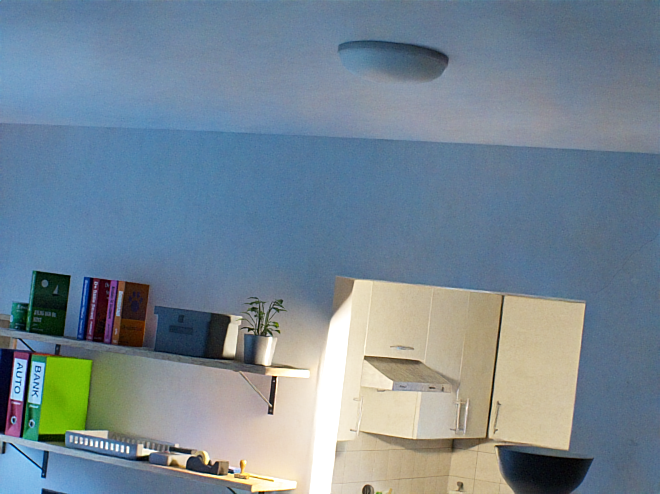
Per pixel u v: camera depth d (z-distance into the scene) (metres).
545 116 4.292
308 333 5.314
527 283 4.930
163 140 5.714
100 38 3.872
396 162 5.215
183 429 5.531
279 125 5.214
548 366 7.404
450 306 7.023
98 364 5.755
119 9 3.454
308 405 5.284
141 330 5.584
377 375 6.262
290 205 5.406
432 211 5.128
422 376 6.590
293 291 5.363
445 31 3.278
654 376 4.684
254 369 5.056
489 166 5.042
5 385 5.656
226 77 4.288
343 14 3.229
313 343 5.300
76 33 3.835
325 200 5.338
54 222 5.936
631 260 4.763
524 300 7.504
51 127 5.998
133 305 5.529
